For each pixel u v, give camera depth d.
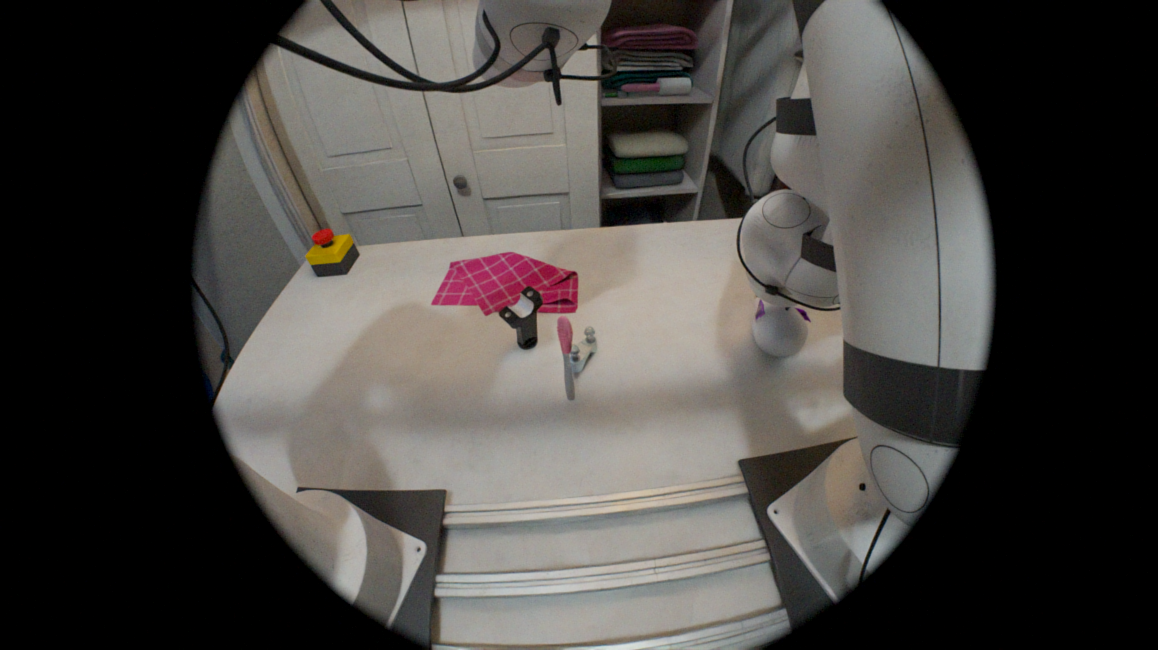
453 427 0.419
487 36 0.224
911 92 0.090
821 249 0.274
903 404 0.108
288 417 0.421
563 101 0.747
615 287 0.610
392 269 0.664
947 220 0.089
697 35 1.118
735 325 0.537
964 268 0.087
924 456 0.102
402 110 0.706
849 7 0.101
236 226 0.763
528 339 0.508
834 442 0.363
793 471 0.343
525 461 0.388
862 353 0.127
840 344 0.501
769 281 0.366
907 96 0.092
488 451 0.397
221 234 0.767
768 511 0.312
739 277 0.624
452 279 0.634
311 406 0.436
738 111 1.176
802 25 0.131
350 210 0.836
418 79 0.141
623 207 1.647
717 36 0.983
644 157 1.232
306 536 0.194
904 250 0.103
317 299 0.601
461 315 0.566
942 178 0.088
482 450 0.398
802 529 0.283
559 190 0.875
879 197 0.109
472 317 0.562
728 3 0.894
